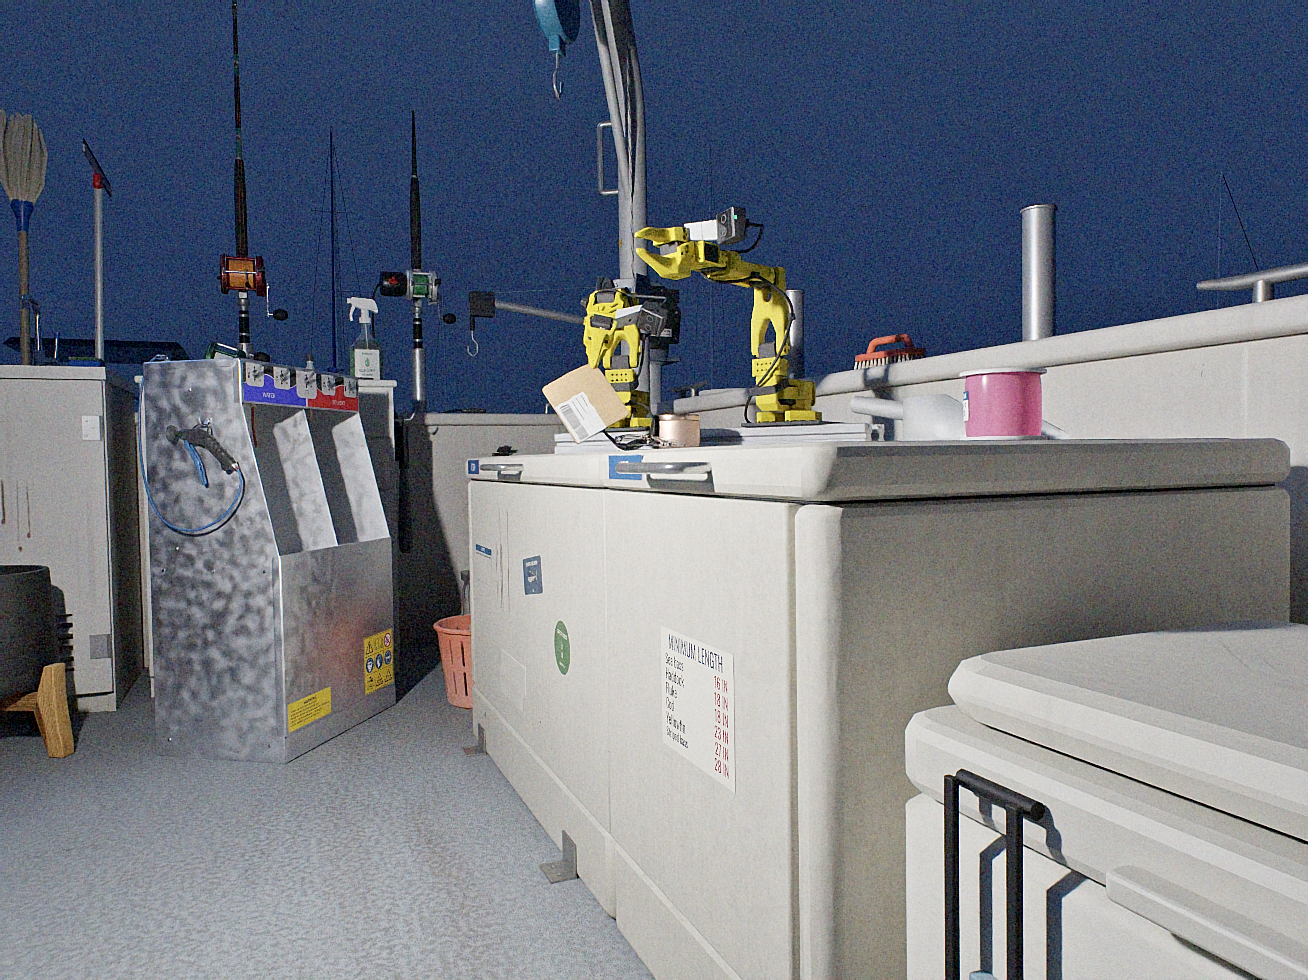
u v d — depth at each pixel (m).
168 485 1.869
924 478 0.735
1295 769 0.427
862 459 0.711
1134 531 0.829
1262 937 0.405
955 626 0.751
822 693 0.710
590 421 1.364
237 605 1.842
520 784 1.603
